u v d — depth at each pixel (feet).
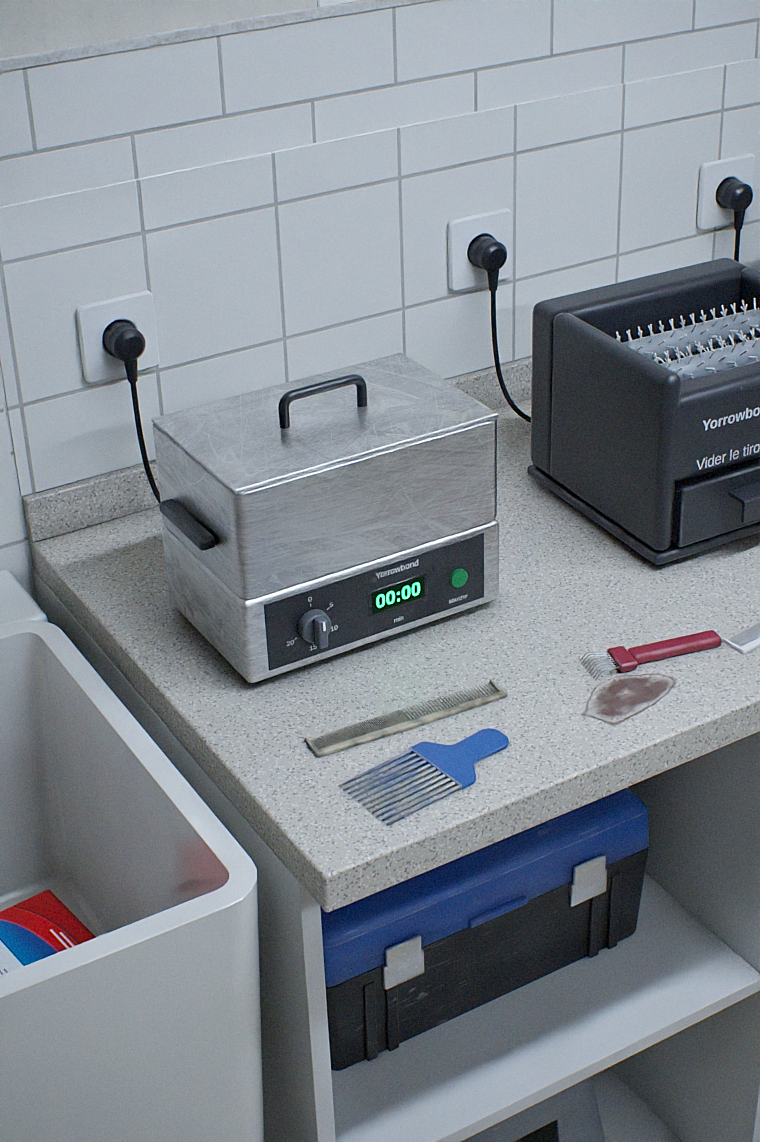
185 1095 4.560
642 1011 5.781
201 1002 4.424
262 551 4.805
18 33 5.116
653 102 6.449
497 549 5.271
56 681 5.414
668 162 6.612
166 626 5.345
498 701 4.935
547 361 5.765
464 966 5.663
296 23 5.563
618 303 5.762
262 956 4.916
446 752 4.705
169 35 5.346
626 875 5.900
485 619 5.322
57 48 5.198
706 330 5.741
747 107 6.700
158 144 5.496
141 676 5.164
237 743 4.797
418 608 5.198
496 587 5.336
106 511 5.932
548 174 6.339
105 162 5.429
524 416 6.467
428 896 5.453
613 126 6.400
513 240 6.386
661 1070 6.725
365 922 5.356
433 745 4.735
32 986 4.089
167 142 5.509
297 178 5.801
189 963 4.333
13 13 5.082
